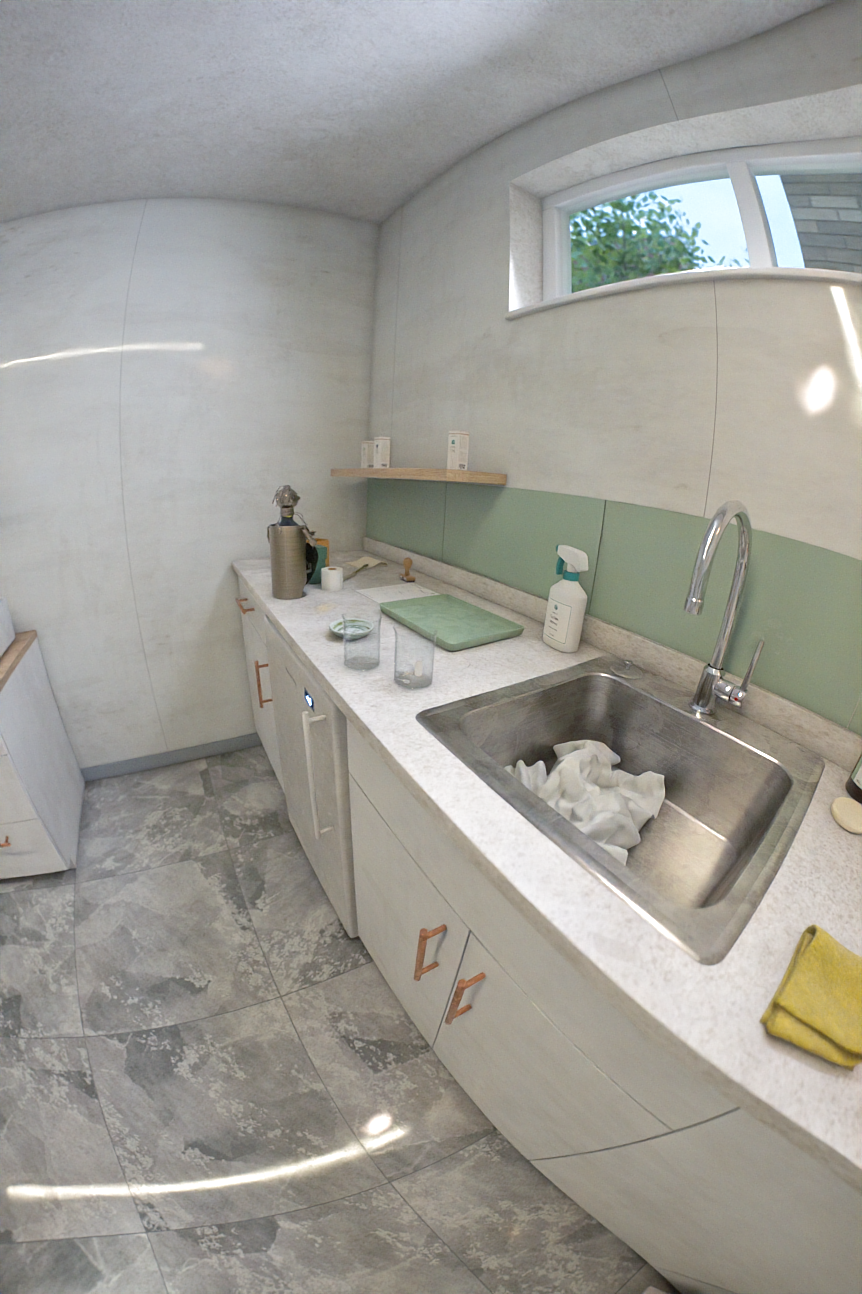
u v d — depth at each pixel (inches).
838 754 18.13
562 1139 12.48
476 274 38.55
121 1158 10.91
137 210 33.40
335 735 29.91
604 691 30.60
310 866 51.99
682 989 8.84
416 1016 28.84
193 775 66.68
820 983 6.54
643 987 9.26
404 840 23.52
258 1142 18.03
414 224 44.99
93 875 43.65
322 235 49.36
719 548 25.00
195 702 67.96
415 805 21.42
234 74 12.62
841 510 16.86
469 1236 9.10
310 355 57.52
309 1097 23.87
